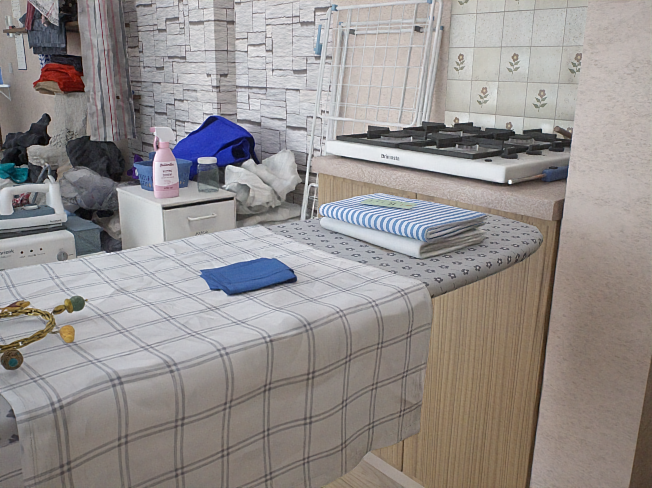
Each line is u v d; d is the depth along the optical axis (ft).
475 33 6.439
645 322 3.718
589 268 3.927
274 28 8.950
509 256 3.206
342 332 2.378
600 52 3.644
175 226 7.263
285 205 8.752
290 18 8.644
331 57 8.154
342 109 8.173
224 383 2.062
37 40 12.591
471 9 6.422
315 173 8.815
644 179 3.580
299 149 8.995
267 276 2.738
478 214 3.343
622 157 3.653
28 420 1.692
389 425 2.686
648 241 3.623
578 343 4.074
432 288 2.763
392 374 2.621
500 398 4.629
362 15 7.615
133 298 2.530
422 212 3.338
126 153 12.728
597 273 3.893
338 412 2.435
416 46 6.745
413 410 2.774
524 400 4.469
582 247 3.938
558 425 4.297
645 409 3.863
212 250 3.185
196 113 10.317
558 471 4.361
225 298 2.540
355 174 5.306
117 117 11.556
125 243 8.086
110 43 10.986
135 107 12.029
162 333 2.207
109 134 11.186
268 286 2.682
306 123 8.774
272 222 8.463
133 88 11.951
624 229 3.717
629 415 3.895
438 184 4.642
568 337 4.122
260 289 2.645
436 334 5.006
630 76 3.540
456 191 4.527
